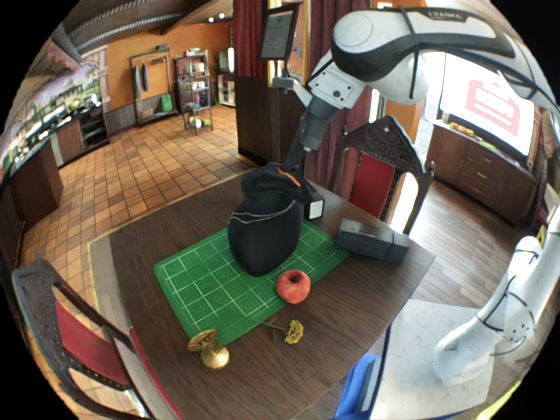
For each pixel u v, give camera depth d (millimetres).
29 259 1232
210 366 359
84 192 2281
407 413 327
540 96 84
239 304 485
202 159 2831
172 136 3654
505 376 521
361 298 498
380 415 342
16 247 1082
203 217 727
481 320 310
